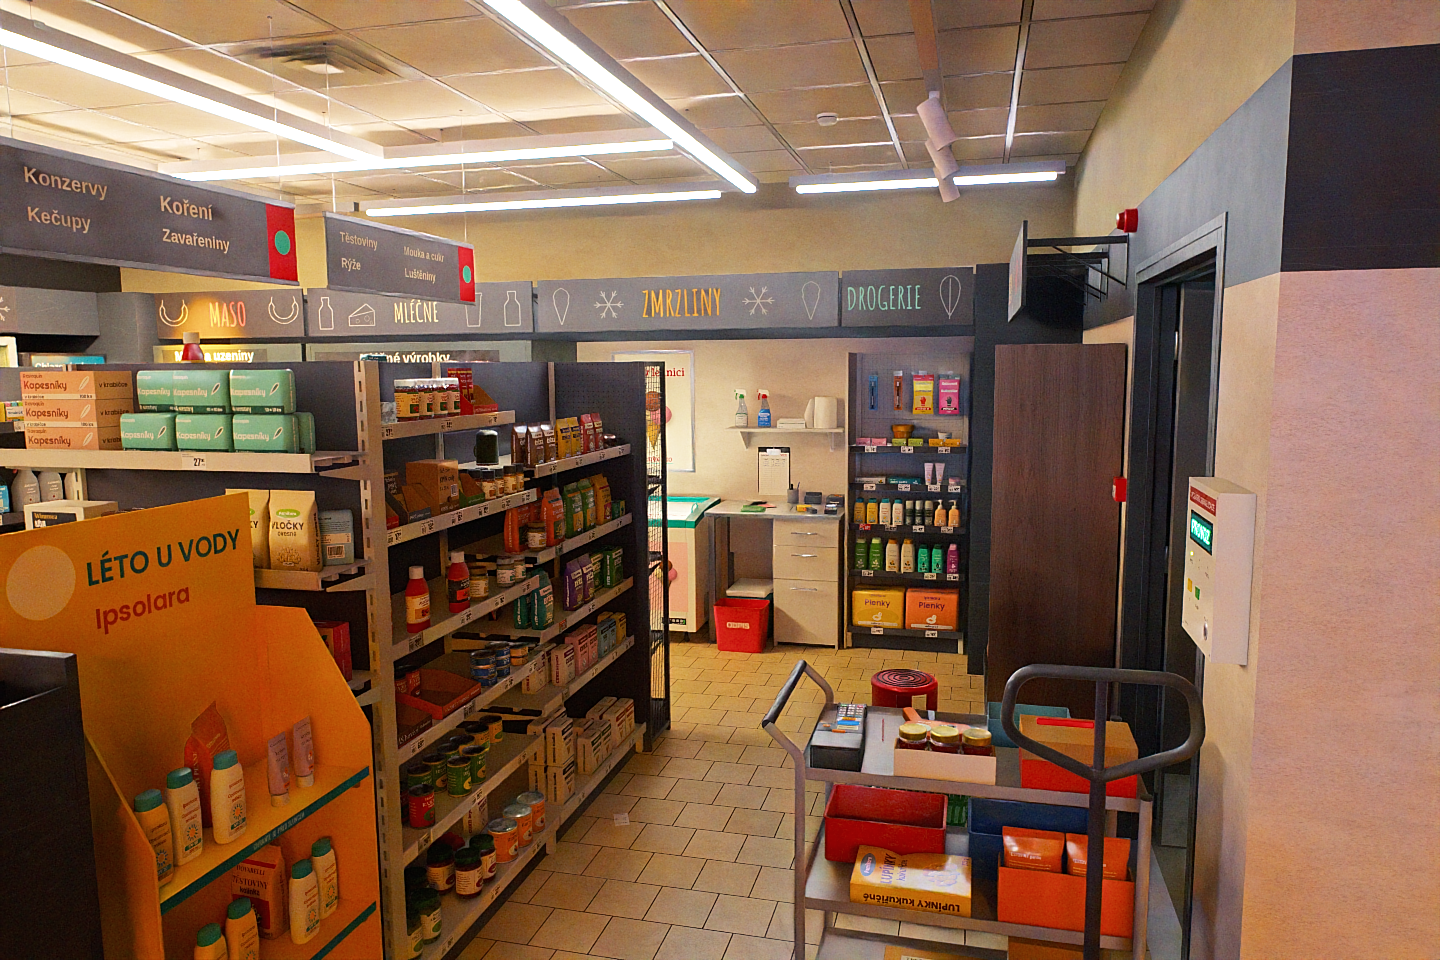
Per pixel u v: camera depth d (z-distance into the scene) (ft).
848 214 21.241
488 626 12.299
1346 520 6.225
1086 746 6.991
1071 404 12.510
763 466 22.368
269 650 7.266
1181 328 11.357
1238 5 7.314
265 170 17.258
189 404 7.744
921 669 19.233
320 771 7.136
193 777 6.209
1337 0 5.904
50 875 4.370
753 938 10.281
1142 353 11.638
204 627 6.790
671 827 12.761
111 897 5.363
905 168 20.047
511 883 11.123
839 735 7.681
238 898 6.348
